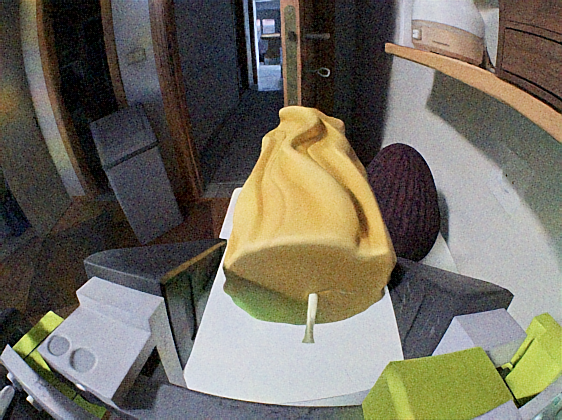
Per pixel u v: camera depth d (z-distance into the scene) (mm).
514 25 75
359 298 90
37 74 1046
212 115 2634
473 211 353
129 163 1166
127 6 892
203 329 325
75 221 1692
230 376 271
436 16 209
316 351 297
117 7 880
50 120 1351
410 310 70
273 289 88
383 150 365
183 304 60
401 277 83
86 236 1545
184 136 1515
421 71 491
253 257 74
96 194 1938
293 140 110
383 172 349
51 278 1201
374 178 365
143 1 891
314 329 323
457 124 384
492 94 135
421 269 78
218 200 1812
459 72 174
